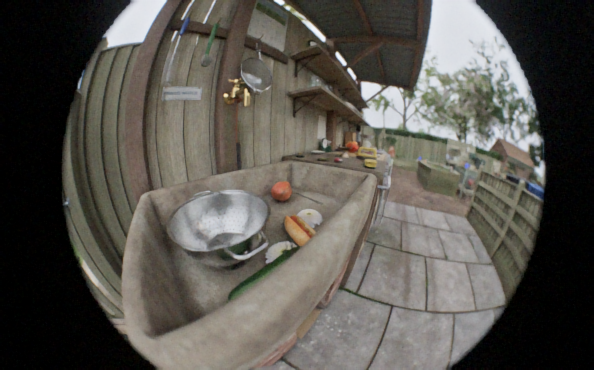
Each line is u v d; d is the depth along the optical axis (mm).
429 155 4747
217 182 431
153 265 95
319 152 1017
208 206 321
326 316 547
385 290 664
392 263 909
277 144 814
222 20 295
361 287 741
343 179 589
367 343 305
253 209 349
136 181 209
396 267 853
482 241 577
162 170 331
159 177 322
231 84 429
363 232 627
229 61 382
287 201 589
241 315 65
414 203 2032
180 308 86
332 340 373
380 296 626
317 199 618
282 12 513
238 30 340
